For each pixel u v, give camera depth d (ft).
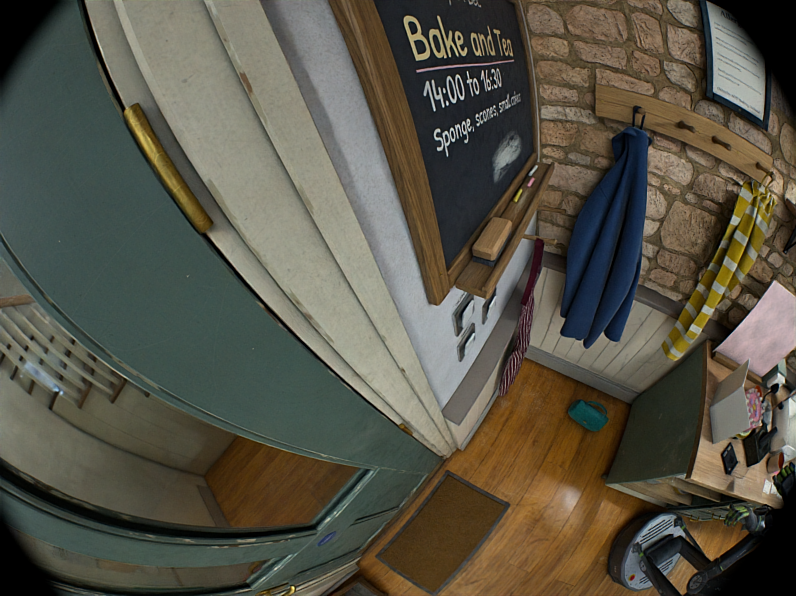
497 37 0.938
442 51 0.704
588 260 2.376
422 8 0.533
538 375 5.066
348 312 0.860
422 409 1.839
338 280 0.777
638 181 1.468
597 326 2.573
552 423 4.270
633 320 2.725
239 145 0.415
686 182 1.213
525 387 5.007
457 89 0.862
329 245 0.687
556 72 1.519
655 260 2.089
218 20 0.213
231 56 0.288
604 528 2.296
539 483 3.573
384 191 0.844
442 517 3.714
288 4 0.312
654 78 0.802
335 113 0.586
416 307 1.287
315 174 0.562
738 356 1.019
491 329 2.854
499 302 2.709
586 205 2.104
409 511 3.995
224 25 0.228
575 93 1.575
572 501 3.032
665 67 0.610
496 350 2.710
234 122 0.383
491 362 2.638
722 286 1.070
